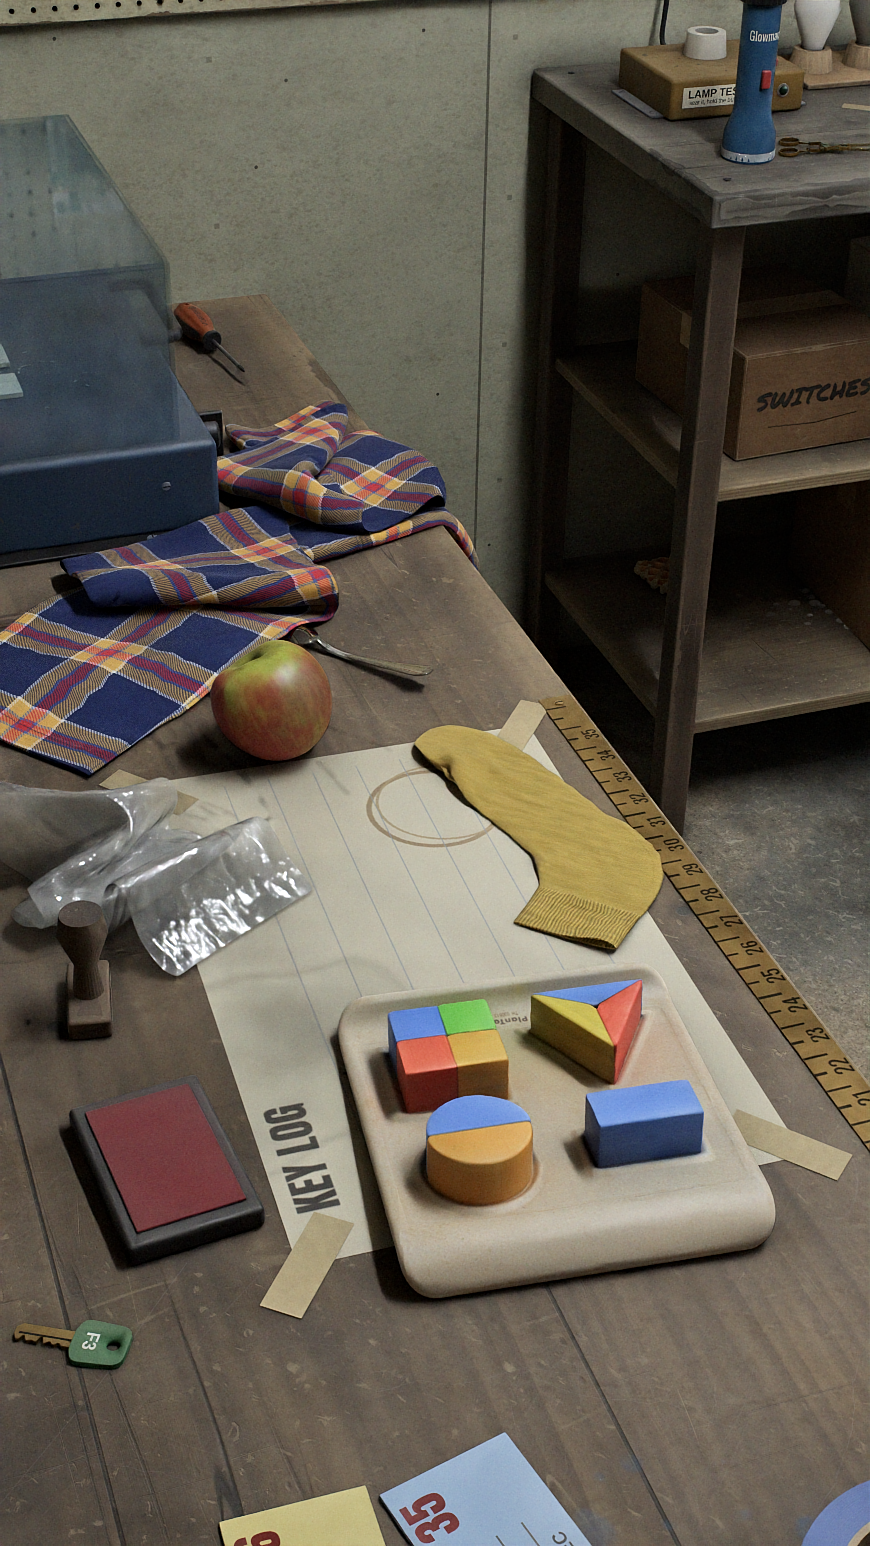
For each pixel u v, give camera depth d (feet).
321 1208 3.074
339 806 3.959
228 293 8.794
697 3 8.794
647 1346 2.865
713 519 8.194
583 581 9.826
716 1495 2.662
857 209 7.524
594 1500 2.653
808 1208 3.091
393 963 3.561
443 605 4.633
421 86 8.582
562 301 9.135
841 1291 2.955
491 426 9.590
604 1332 2.885
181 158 8.406
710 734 9.800
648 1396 2.793
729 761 9.606
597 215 9.181
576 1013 3.279
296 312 8.947
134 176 8.381
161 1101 3.200
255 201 8.612
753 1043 3.403
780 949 8.433
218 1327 2.881
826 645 9.351
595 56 8.769
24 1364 2.822
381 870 3.787
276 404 5.553
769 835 9.110
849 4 8.599
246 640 4.409
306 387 5.652
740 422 8.281
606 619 9.520
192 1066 3.333
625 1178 3.051
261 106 8.401
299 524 4.921
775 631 9.451
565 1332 2.884
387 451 5.179
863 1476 2.690
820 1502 2.656
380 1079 3.263
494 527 9.902
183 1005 3.460
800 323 8.434
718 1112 3.180
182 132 8.349
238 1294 2.932
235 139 8.439
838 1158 3.178
